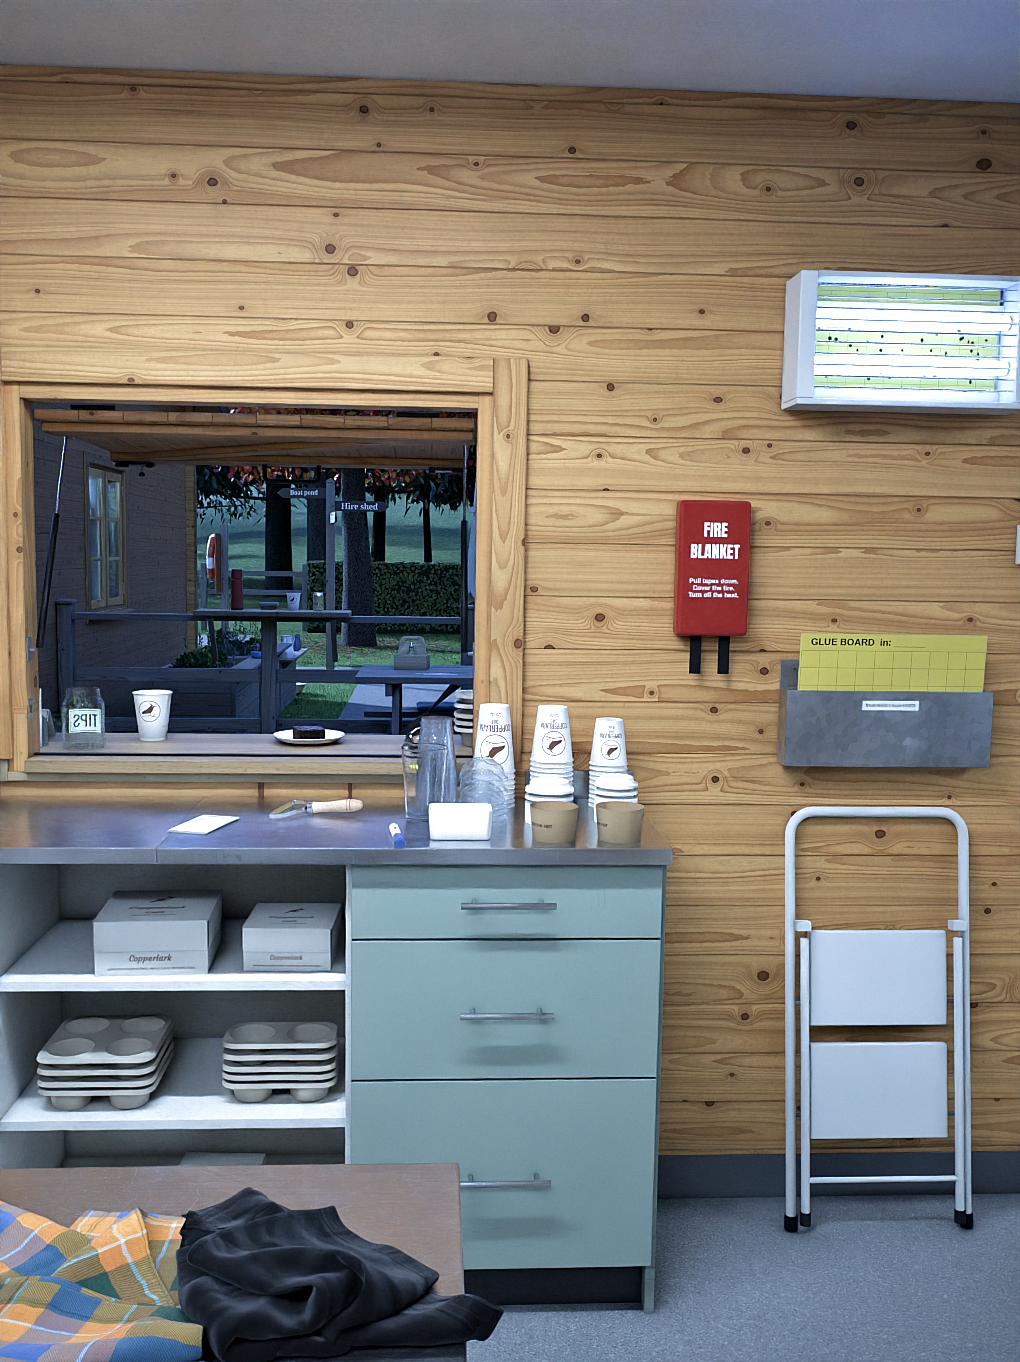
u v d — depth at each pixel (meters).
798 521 2.553
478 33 2.200
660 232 2.477
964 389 2.439
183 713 8.142
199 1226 0.871
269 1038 2.278
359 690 12.428
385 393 2.475
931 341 2.494
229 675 7.696
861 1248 2.504
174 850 2.096
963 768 2.628
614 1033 2.198
